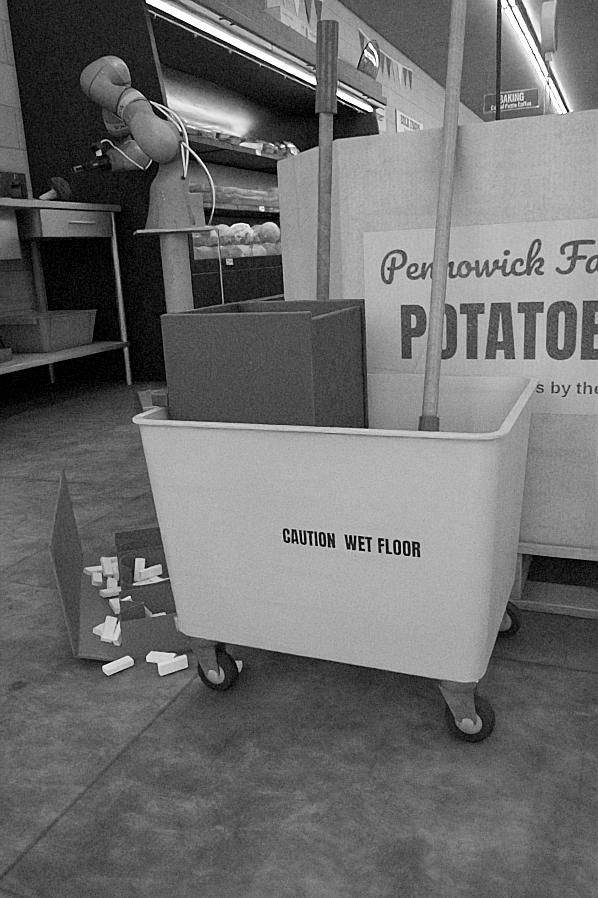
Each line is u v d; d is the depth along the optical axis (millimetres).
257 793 892
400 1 8085
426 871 768
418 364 1272
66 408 3361
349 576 936
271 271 4595
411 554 893
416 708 1040
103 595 1410
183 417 1050
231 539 989
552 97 13464
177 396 1045
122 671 1174
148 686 1129
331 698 1074
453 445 831
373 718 1023
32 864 804
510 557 1080
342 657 979
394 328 1273
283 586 980
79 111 3760
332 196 1277
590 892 733
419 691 1080
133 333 3967
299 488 924
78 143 3808
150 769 945
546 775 897
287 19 5497
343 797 878
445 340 1244
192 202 3238
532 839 802
